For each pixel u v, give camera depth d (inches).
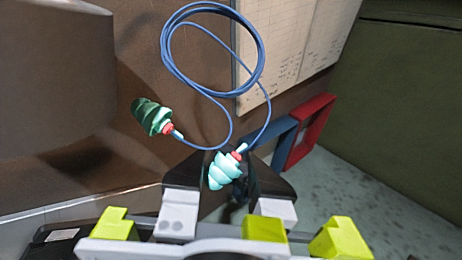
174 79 9.03
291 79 15.12
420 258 17.78
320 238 4.56
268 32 10.64
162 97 9.15
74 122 3.55
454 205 19.20
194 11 6.24
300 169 25.64
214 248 3.54
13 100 2.71
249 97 12.89
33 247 8.47
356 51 20.02
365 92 20.93
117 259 4.02
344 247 4.06
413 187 21.29
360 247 4.11
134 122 8.94
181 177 4.94
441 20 15.05
